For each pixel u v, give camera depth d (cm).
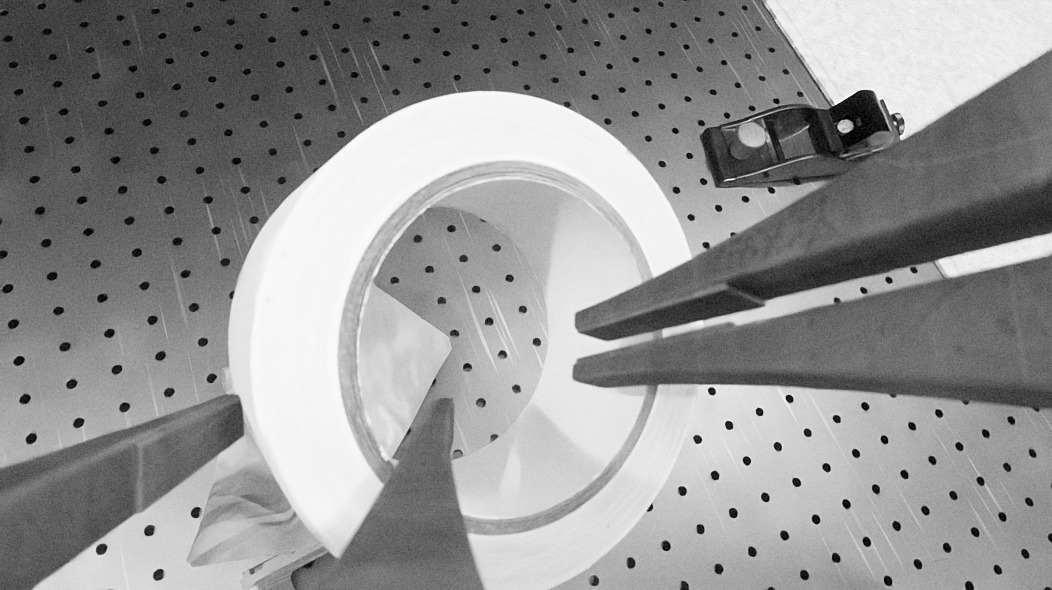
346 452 11.3
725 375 9.2
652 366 10.3
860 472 40.2
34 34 44.0
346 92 45.6
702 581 36.5
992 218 7.1
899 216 7.5
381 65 46.9
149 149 41.9
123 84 43.5
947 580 38.4
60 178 40.4
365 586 5.4
